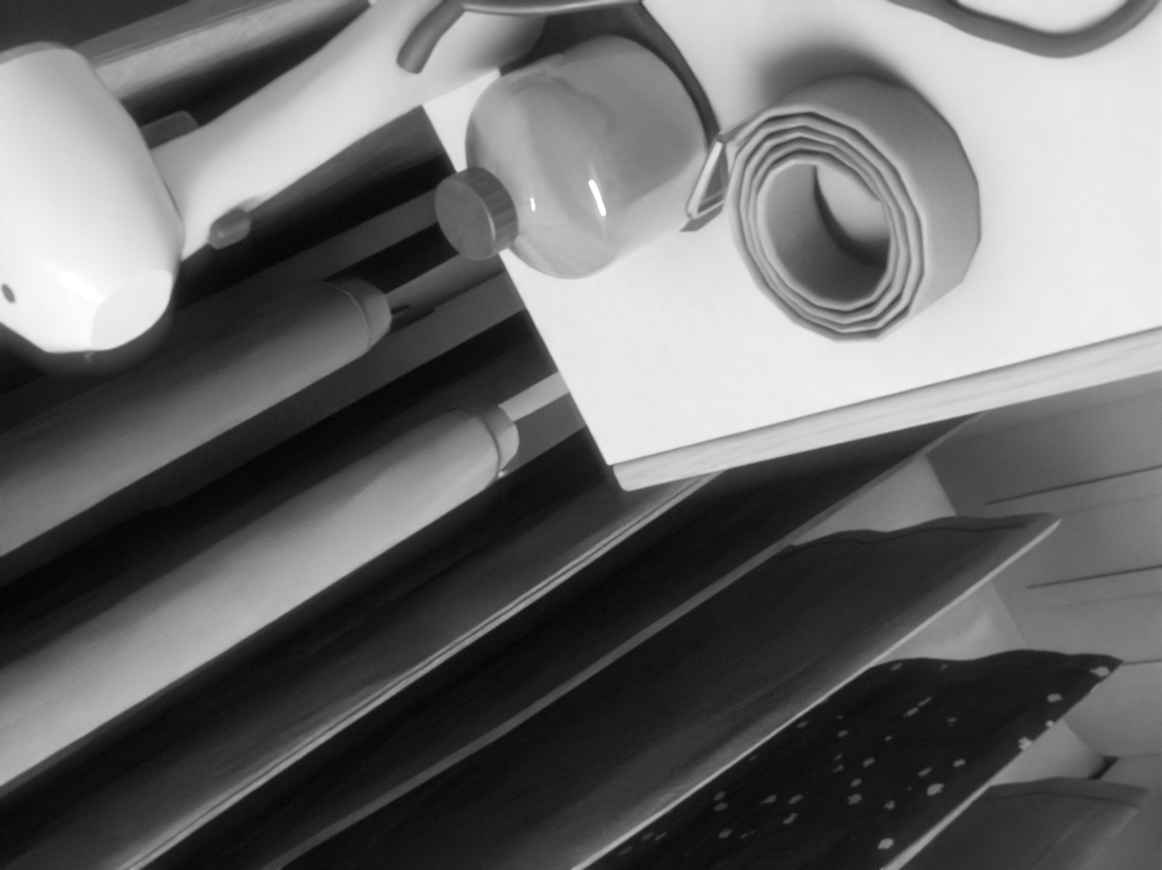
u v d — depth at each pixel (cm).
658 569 108.4
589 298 82.2
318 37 98.4
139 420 80.9
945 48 60.9
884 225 66.7
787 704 106.6
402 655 92.7
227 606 81.8
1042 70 58.5
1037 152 60.1
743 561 104.2
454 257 98.3
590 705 121.9
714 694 111.4
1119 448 151.2
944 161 61.5
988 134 61.3
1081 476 155.7
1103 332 61.6
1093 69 57.0
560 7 67.2
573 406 160.6
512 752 120.3
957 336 66.6
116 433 80.2
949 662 128.8
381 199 114.4
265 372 84.6
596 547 99.3
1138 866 166.2
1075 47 56.4
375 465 88.2
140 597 80.8
